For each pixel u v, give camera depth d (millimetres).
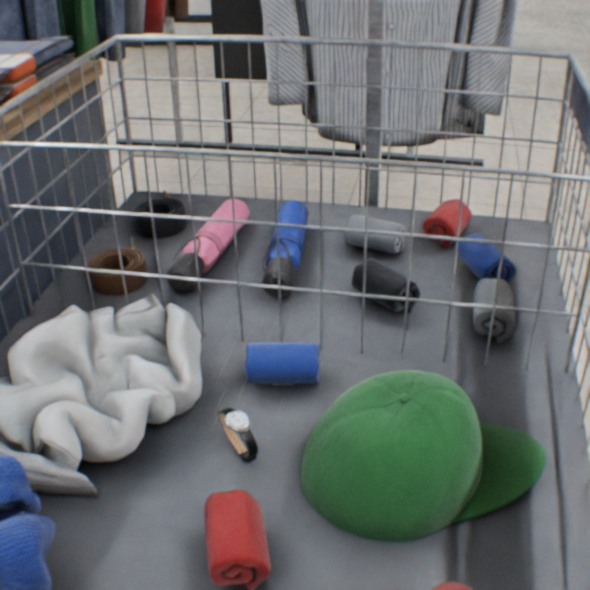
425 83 1399
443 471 693
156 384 829
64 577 678
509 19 1302
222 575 651
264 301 1085
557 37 4696
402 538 710
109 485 784
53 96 1077
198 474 797
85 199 1217
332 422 759
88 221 1333
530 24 5017
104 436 772
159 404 805
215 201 1372
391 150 2981
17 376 850
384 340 997
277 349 897
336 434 740
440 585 562
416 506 694
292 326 1030
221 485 783
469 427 720
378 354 972
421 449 692
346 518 719
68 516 745
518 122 3259
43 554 647
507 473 756
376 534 710
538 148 2992
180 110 2941
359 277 1057
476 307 901
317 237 1245
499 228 1260
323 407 887
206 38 1225
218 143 2992
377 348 983
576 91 1053
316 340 1001
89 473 799
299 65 1424
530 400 884
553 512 733
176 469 804
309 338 1005
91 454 770
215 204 1361
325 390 913
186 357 870
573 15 5351
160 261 1190
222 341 1004
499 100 1377
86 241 1333
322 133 1503
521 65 4076
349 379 930
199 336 916
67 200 1246
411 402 728
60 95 1164
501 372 932
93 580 676
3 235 1061
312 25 1378
